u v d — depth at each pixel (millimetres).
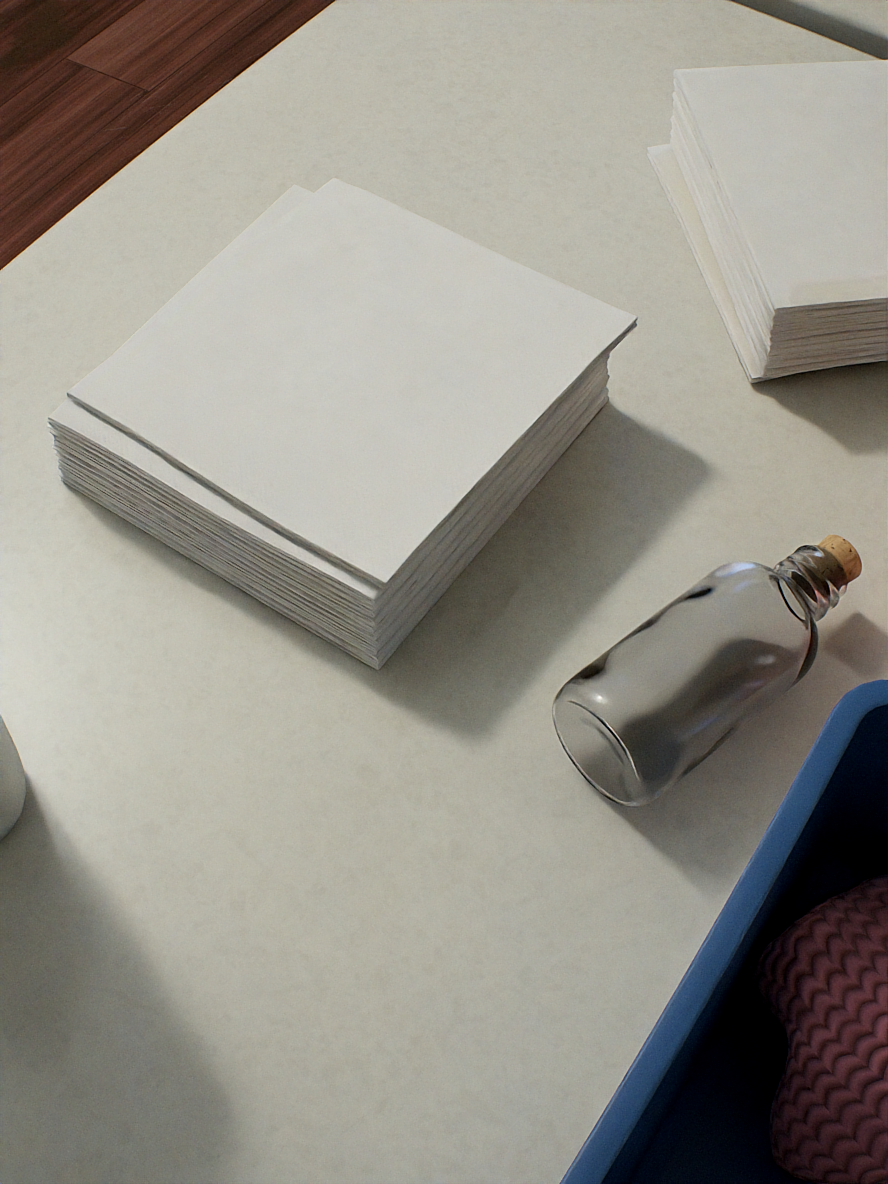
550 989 421
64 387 549
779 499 516
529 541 508
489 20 673
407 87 645
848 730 367
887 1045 361
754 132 562
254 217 599
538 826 450
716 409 539
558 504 516
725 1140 392
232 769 461
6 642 488
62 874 442
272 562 475
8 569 504
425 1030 415
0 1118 400
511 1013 417
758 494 518
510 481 501
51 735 468
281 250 533
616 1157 311
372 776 460
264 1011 418
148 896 438
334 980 423
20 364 556
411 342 505
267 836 449
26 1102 403
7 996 420
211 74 2150
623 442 531
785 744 463
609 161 615
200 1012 418
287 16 2229
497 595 496
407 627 482
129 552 507
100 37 2213
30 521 515
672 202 599
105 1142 397
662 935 430
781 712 470
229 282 525
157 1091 405
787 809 356
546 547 506
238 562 487
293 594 479
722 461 526
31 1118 400
